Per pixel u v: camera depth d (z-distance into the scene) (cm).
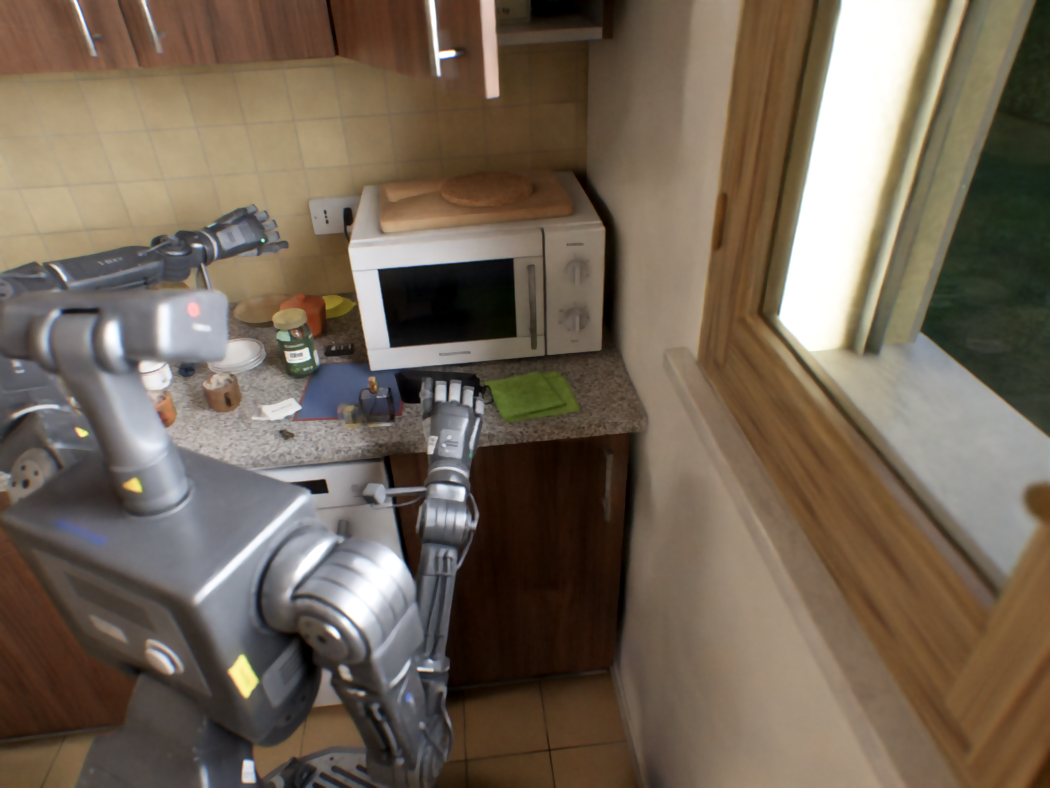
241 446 121.7
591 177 154.4
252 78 141.4
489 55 78.2
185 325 62.6
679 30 89.1
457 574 147.2
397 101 146.5
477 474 132.0
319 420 127.1
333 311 160.5
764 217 71.4
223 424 127.3
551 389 130.7
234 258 162.5
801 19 61.1
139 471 66.8
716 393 88.2
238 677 68.7
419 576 93.2
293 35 109.1
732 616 89.6
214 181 152.2
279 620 67.8
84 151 146.3
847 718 55.0
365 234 127.4
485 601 153.0
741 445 79.5
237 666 68.2
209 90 141.9
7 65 108.0
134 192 151.9
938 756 49.9
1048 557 37.6
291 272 165.8
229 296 167.7
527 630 160.2
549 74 146.4
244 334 155.3
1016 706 39.3
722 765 99.2
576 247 126.7
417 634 73.8
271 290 167.9
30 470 82.1
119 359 60.6
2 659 148.6
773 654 77.4
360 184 155.6
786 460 68.5
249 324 155.7
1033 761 38.7
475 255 125.7
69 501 72.7
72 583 72.0
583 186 160.7
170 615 64.6
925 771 49.0
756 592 80.7
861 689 54.3
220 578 63.7
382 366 137.0
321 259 164.7
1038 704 37.7
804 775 72.1
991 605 44.5
